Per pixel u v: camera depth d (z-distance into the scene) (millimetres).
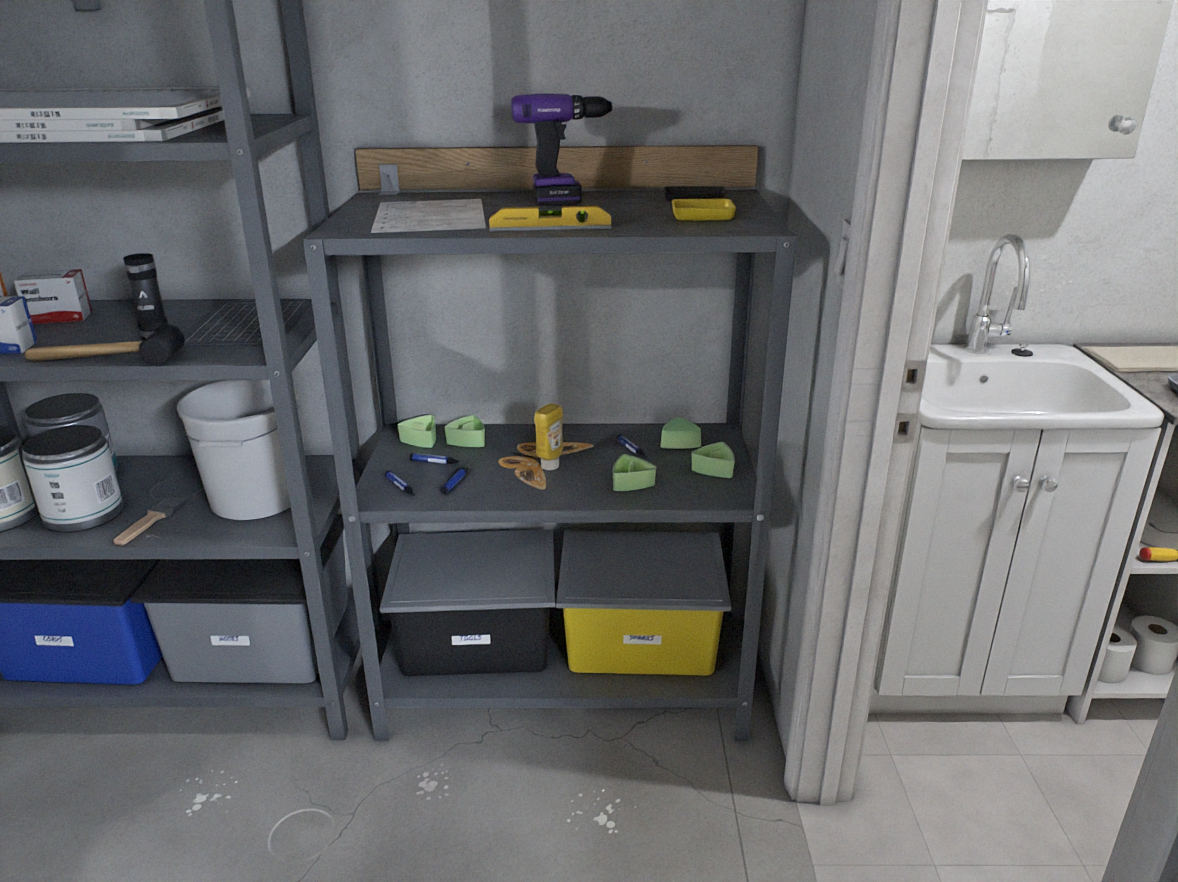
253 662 2179
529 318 2237
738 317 2200
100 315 2091
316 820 2005
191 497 2183
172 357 1843
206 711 2314
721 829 1974
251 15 1945
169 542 2003
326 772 2129
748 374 2297
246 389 2181
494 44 1966
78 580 2141
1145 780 731
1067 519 1987
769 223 1764
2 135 1634
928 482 1940
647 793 2065
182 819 2010
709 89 2002
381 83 2003
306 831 1979
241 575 2154
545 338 2259
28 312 1902
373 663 2113
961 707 2276
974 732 2224
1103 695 2204
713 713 2292
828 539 1745
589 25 1948
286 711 2311
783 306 1729
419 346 2271
